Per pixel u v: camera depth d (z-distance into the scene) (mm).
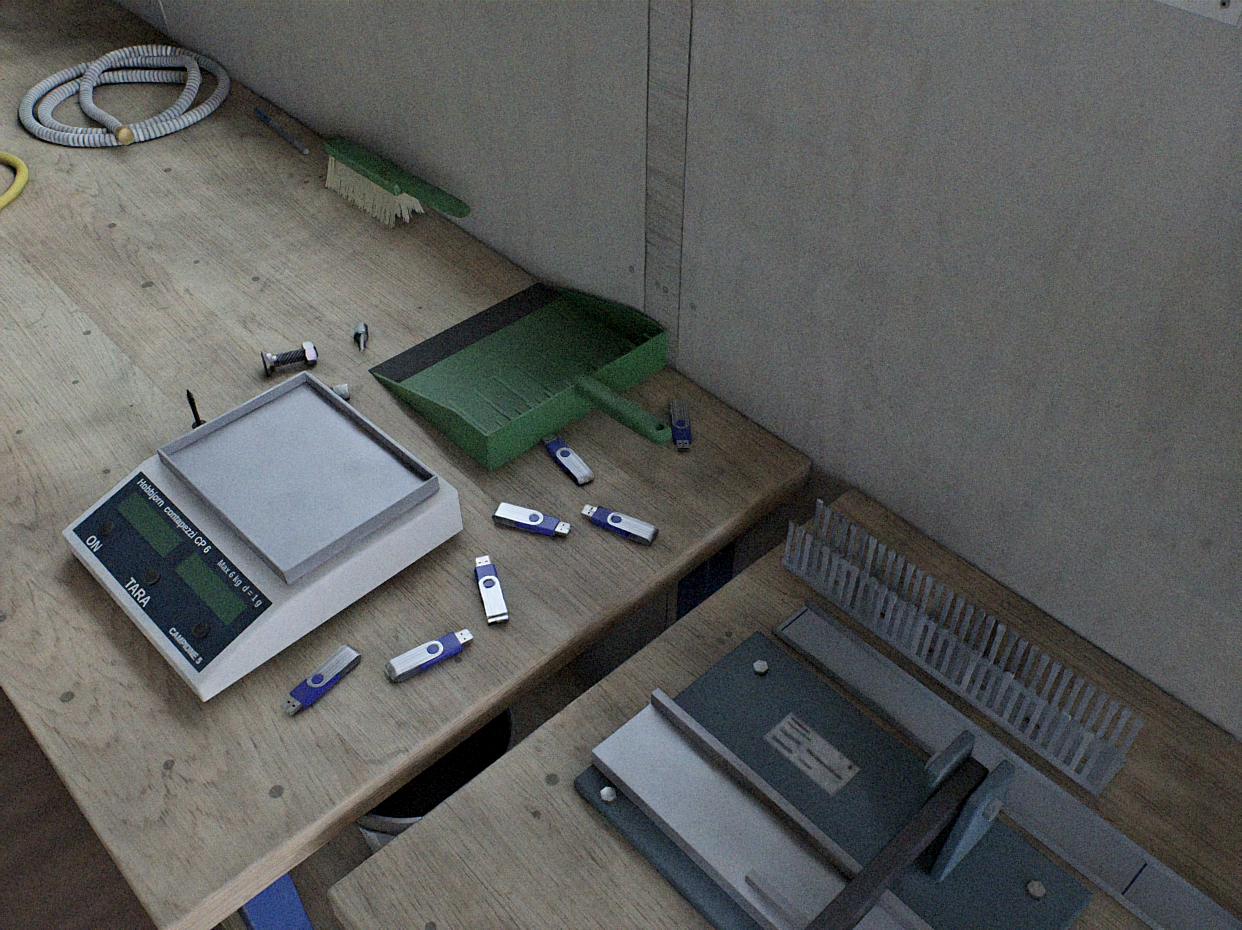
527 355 1243
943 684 938
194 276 1357
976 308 893
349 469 1030
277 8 1526
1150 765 884
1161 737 902
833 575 979
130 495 1024
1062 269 818
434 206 1358
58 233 1424
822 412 1093
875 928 761
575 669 1877
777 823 816
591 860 827
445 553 1041
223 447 1050
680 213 1107
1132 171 743
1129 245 770
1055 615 992
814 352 1060
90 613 990
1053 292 833
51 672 945
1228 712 902
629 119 1095
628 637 1665
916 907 790
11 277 1355
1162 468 837
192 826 845
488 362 1234
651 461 1129
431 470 1036
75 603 998
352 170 1485
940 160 851
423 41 1299
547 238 1306
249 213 1458
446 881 815
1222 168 699
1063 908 789
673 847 821
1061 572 962
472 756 1584
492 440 1093
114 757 887
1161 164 726
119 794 864
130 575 974
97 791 866
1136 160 737
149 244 1406
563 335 1269
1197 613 877
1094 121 746
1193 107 694
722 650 962
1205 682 904
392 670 935
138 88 1711
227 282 1348
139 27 1869
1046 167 788
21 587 1011
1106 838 838
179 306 1314
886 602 998
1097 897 807
